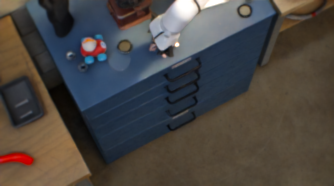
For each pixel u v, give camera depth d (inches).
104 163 117.59
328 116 121.62
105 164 117.54
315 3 116.12
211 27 86.78
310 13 114.68
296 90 123.13
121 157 118.05
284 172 117.93
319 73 124.39
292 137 120.11
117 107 89.05
